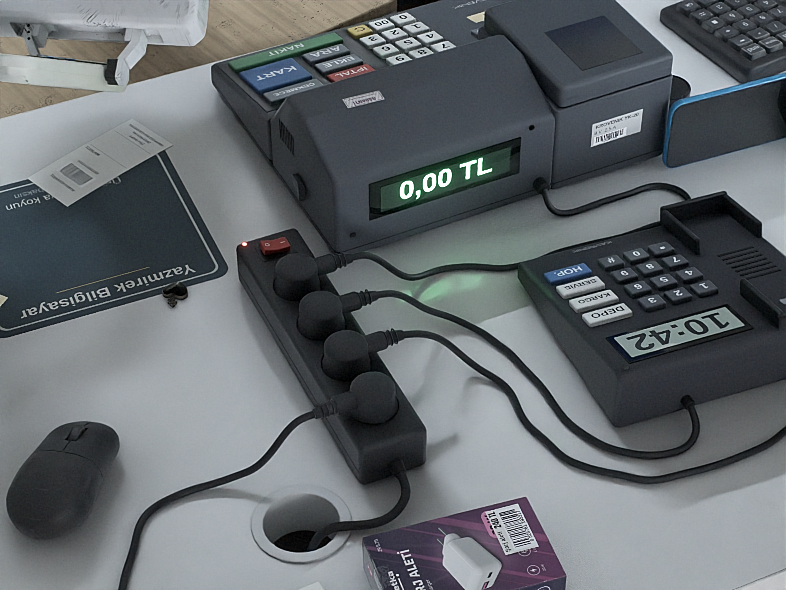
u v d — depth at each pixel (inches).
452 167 56.26
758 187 59.79
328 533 48.51
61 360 53.67
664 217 56.59
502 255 57.21
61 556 47.99
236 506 49.32
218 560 47.88
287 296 53.21
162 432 51.43
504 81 57.27
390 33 63.42
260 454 50.77
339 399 49.07
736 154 61.14
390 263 56.94
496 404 52.23
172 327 54.74
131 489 49.79
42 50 74.79
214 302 55.59
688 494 49.58
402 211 56.55
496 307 55.37
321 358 51.34
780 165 60.68
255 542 48.35
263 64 62.46
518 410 51.76
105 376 53.15
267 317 53.97
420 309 53.94
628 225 58.32
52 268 56.79
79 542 48.36
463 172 56.63
